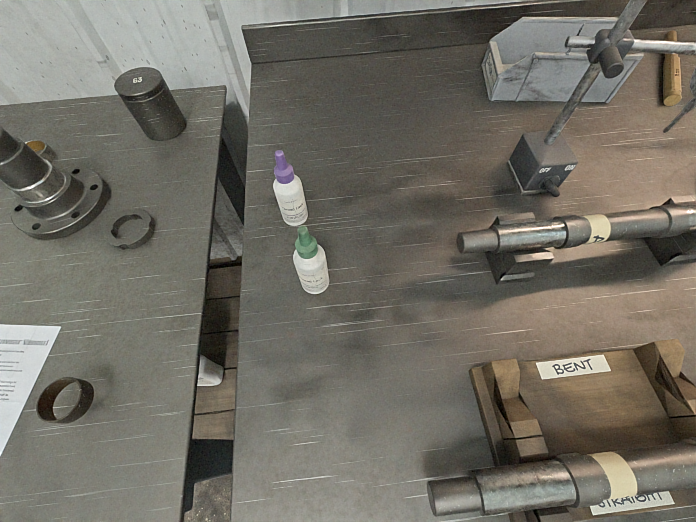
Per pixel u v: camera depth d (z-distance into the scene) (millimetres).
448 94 551
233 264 1294
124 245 460
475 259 401
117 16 569
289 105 547
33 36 580
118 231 482
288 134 514
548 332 356
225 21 591
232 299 1133
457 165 475
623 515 280
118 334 408
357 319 368
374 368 343
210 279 1172
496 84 516
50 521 320
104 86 669
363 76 580
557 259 399
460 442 309
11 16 553
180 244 469
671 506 273
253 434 316
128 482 334
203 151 557
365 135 509
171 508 323
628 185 450
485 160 478
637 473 248
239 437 315
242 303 381
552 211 432
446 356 347
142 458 344
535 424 279
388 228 426
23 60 609
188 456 346
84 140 576
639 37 617
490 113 526
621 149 482
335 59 606
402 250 409
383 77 577
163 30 595
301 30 565
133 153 558
